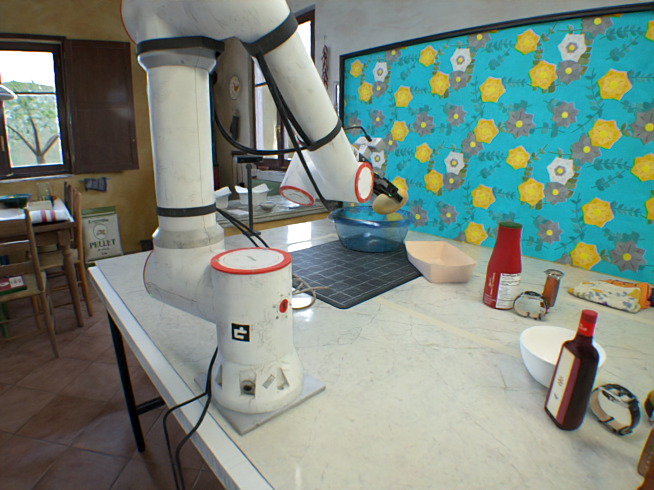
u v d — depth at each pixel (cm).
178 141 50.6
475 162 132.5
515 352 65.5
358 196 68.2
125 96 341.4
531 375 58.4
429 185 149.5
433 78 139.0
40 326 230.3
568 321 76.5
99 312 261.0
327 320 79.7
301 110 54.1
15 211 259.6
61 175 329.9
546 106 109.9
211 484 125.5
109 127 340.3
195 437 50.0
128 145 353.6
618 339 67.7
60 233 217.9
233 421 48.4
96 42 315.3
